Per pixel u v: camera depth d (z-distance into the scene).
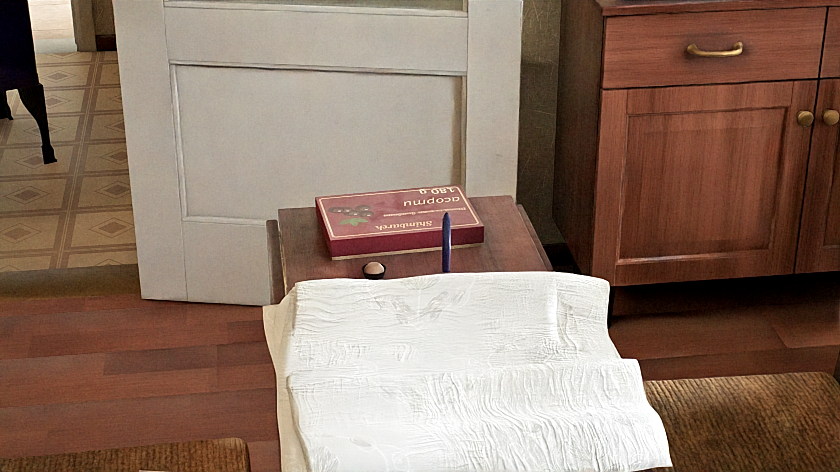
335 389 1.566
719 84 3.043
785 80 3.065
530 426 1.523
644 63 2.993
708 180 3.138
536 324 1.792
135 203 3.336
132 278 3.551
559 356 1.727
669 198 3.143
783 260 3.254
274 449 2.892
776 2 2.965
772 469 2.020
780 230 3.218
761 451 2.055
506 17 3.034
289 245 2.041
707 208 3.168
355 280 1.801
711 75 3.027
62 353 3.233
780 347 3.257
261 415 3.004
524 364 1.713
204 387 3.103
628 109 3.034
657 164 3.102
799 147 3.133
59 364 3.190
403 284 1.800
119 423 2.977
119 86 4.815
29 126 4.486
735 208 3.178
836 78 3.076
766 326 3.344
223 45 3.138
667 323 3.357
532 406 1.573
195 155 3.279
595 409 1.563
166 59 3.168
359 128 3.201
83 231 3.804
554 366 1.591
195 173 3.299
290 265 1.985
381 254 2.011
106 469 2.008
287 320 1.785
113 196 4.007
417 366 1.713
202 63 3.167
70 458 2.042
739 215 3.187
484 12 3.035
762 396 2.174
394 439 1.497
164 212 3.337
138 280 3.541
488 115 3.136
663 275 3.226
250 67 3.168
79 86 4.815
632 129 3.064
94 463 2.025
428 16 3.057
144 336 3.302
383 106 3.171
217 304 3.441
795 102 3.083
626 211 3.149
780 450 2.056
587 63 3.109
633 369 1.596
